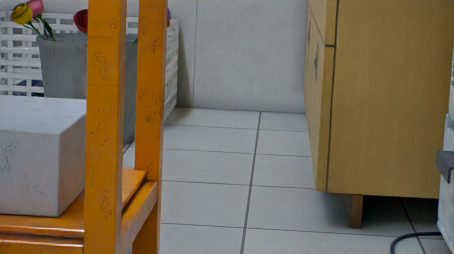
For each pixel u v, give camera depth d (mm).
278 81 2939
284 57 2926
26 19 2284
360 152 1761
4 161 1204
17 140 1198
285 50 2922
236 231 1734
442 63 1726
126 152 2321
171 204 1890
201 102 2962
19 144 1199
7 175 1206
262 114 2907
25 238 1171
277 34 2915
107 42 1109
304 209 1896
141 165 1474
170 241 1661
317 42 2051
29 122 1250
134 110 2405
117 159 1132
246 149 2414
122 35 1119
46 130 1205
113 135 1126
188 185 2039
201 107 2964
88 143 1130
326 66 1740
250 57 2931
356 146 1759
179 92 2960
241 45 2927
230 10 2911
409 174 1763
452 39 1719
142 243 1494
